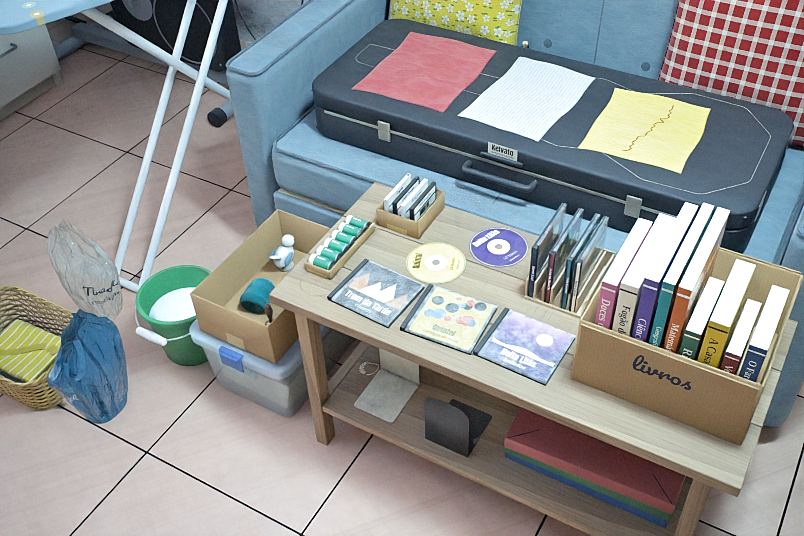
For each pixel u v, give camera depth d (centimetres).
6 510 192.0
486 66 213.7
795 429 199.5
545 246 161.6
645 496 161.8
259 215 239.3
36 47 303.0
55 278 245.3
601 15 223.0
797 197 195.1
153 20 302.8
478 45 221.1
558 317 162.1
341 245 174.3
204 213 264.0
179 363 219.3
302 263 175.4
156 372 218.9
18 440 205.4
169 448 202.1
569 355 155.3
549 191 190.6
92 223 262.3
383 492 191.5
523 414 175.3
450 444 179.9
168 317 215.2
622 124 193.6
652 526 167.0
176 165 233.9
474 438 182.9
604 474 164.6
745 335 132.8
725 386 132.9
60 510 191.4
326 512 188.5
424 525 185.3
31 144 293.5
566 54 234.3
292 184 219.4
